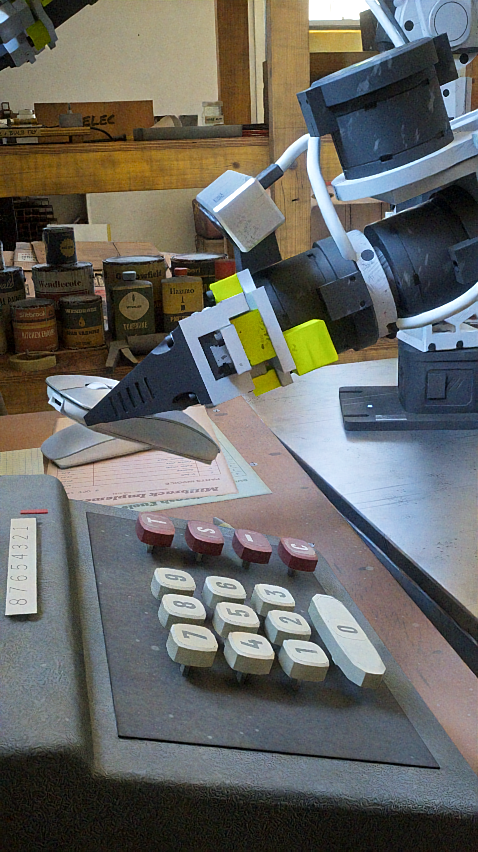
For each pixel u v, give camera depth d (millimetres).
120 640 271
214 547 339
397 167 406
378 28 779
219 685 263
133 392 388
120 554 333
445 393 856
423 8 736
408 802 237
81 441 667
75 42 4698
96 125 2174
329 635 293
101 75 4779
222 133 1966
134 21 4733
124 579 313
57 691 222
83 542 335
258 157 1970
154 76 4845
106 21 4701
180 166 1936
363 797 233
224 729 242
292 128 1931
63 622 256
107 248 3659
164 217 5100
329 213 417
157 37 4786
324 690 279
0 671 229
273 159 1944
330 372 1066
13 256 3507
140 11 4725
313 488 614
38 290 2327
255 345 384
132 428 428
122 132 2195
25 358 2108
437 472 741
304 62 1892
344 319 426
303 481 627
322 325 385
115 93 4825
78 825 211
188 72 4880
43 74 4710
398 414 865
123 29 4733
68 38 4683
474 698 380
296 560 350
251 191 383
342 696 278
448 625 556
